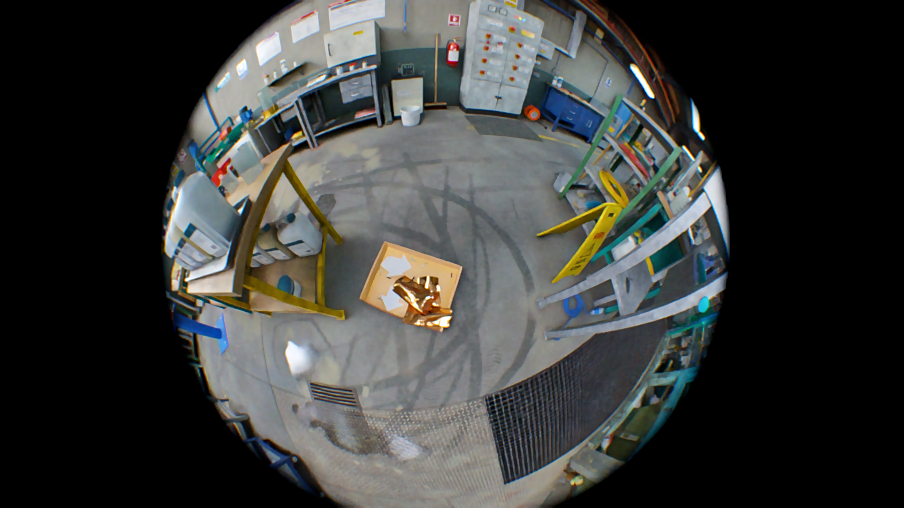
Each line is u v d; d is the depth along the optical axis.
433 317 0.793
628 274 0.422
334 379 0.633
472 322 0.878
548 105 1.981
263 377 0.440
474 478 0.285
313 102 1.319
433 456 0.424
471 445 0.480
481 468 0.348
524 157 1.587
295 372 0.577
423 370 0.741
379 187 1.262
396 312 0.876
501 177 1.387
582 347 0.784
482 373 0.742
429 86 1.784
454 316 0.890
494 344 0.822
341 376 0.654
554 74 1.462
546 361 0.756
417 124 1.774
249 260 0.251
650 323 0.748
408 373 0.725
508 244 1.102
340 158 1.454
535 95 1.958
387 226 1.110
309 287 0.662
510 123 2.001
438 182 1.306
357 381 0.658
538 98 2.009
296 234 0.563
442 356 0.785
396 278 0.961
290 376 0.547
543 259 1.067
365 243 1.047
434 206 1.199
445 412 0.617
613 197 0.794
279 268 0.677
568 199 1.230
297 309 0.599
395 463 0.353
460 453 0.442
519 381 0.707
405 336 0.823
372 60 0.963
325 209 1.154
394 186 1.270
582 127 1.986
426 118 1.870
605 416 0.385
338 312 0.791
